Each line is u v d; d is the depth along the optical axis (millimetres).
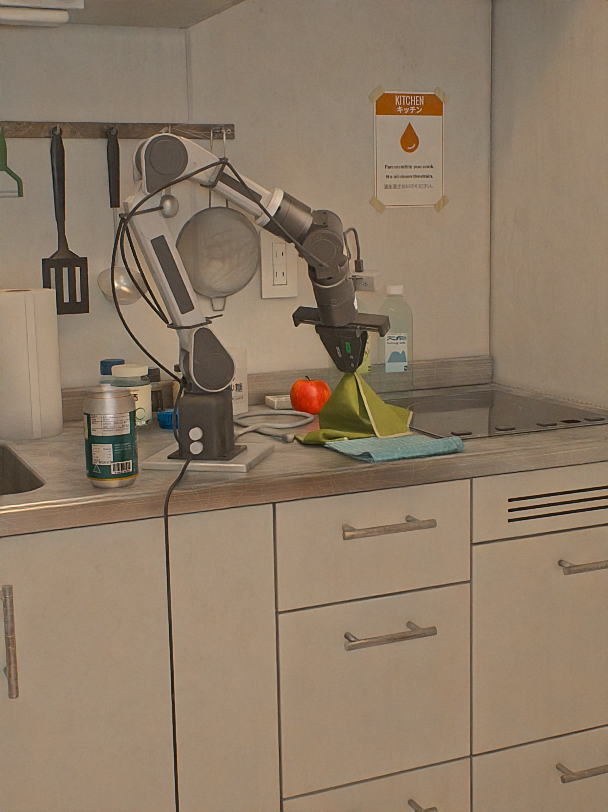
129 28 1965
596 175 1990
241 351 2020
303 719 1607
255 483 1519
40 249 1956
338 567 1596
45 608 1441
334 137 2138
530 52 2133
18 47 1899
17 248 1941
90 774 1494
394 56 2163
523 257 2204
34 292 1819
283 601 1570
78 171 1963
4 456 1813
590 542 1761
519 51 2163
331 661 1612
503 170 2241
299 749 1610
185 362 1637
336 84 2126
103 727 1492
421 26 2177
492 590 1702
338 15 2109
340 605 1605
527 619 1734
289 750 1604
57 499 1430
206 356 1590
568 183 2062
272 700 1583
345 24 2117
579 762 1811
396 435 1755
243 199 1598
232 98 2052
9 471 1788
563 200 2079
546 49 2089
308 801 1627
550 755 1786
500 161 2248
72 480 1550
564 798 1808
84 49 1940
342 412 1778
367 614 1624
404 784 1687
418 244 2237
